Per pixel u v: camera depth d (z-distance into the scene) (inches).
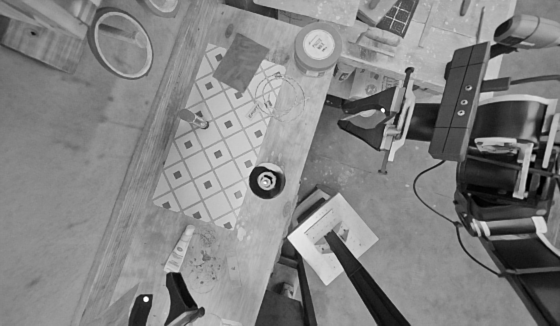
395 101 10.17
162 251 17.02
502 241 11.02
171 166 17.42
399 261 50.92
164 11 10.62
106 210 14.11
